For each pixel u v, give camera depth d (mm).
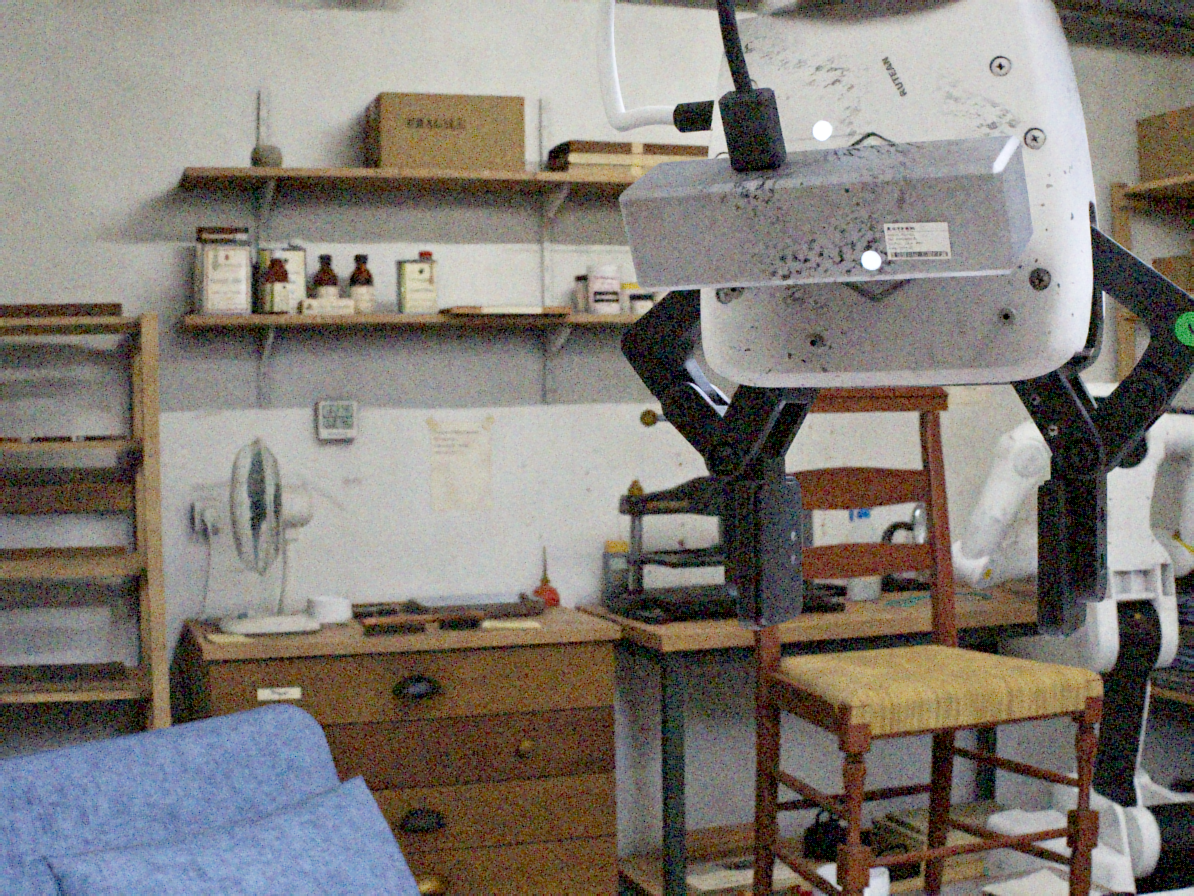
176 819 1914
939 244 347
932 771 2730
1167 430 3506
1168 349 389
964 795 4386
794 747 4217
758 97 359
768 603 434
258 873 1717
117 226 3665
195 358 3727
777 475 446
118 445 3255
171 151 3703
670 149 3874
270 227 3780
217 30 3732
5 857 1696
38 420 3611
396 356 3879
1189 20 4290
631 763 4074
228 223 3748
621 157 3837
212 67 3730
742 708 4169
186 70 3711
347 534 3844
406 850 3378
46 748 3615
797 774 4221
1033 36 386
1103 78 4525
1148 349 391
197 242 3651
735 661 3526
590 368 4033
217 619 3693
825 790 4248
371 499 3862
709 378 4133
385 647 3351
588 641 3637
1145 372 390
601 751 3514
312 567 3818
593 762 3509
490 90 3947
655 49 4082
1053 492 393
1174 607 3440
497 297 3957
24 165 3592
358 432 3851
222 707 3255
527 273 3980
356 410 3849
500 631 3443
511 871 3451
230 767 2024
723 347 421
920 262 351
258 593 3777
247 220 3762
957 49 391
